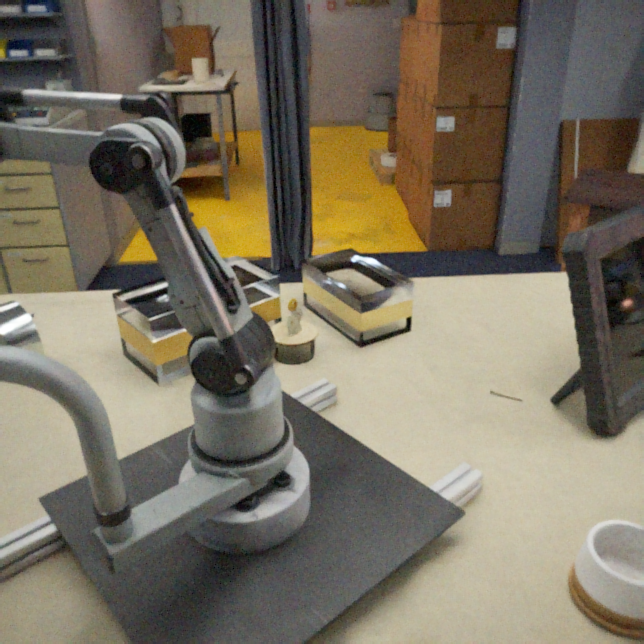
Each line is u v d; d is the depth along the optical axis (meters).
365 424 0.896
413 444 0.854
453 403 0.940
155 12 5.183
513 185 3.553
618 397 0.864
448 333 1.138
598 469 0.802
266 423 0.611
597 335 0.811
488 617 0.613
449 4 3.212
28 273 3.019
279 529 0.641
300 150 3.436
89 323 1.199
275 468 0.628
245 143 6.882
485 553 0.683
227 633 0.558
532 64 3.257
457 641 0.590
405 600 0.631
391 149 5.485
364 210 4.583
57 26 3.075
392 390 0.974
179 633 0.559
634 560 0.652
